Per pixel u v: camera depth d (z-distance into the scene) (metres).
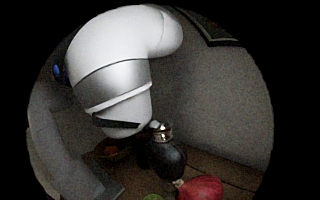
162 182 0.096
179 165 0.068
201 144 0.193
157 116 0.341
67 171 0.054
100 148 0.239
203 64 0.099
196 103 0.170
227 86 0.077
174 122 0.267
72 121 0.232
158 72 0.233
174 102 0.235
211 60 0.074
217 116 0.129
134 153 0.246
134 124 0.072
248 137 0.052
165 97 0.260
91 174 0.114
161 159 0.075
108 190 0.102
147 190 0.113
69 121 0.219
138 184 0.129
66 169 0.053
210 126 0.154
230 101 0.085
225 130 0.116
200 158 0.161
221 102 0.108
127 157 0.229
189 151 0.202
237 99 0.066
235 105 0.076
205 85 0.127
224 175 0.078
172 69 0.181
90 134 0.312
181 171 0.075
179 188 0.067
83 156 0.238
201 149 0.193
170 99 0.244
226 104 0.098
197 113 0.178
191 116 0.199
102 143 0.264
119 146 0.247
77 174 0.067
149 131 0.420
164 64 0.193
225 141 0.119
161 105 0.294
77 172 0.069
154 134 0.084
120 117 0.061
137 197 0.098
